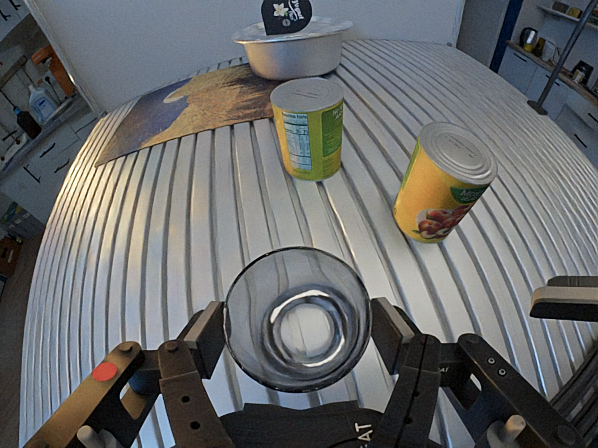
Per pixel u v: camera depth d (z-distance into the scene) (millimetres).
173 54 500
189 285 231
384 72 434
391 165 292
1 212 1265
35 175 788
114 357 54
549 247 186
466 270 197
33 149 663
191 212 288
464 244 221
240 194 294
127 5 308
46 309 211
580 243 174
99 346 186
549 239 192
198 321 87
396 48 541
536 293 54
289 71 389
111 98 524
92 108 501
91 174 370
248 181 288
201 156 329
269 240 241
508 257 194
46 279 242
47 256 271
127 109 522
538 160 267
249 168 301
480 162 142
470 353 55
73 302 218
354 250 225
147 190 307
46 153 732
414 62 474
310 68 387
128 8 317
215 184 294
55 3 189
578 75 598
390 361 79
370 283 206
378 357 171
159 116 430
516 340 146
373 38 593
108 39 363
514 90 419
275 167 296
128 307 213
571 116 775
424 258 212
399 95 373
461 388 57
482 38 1304
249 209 265
